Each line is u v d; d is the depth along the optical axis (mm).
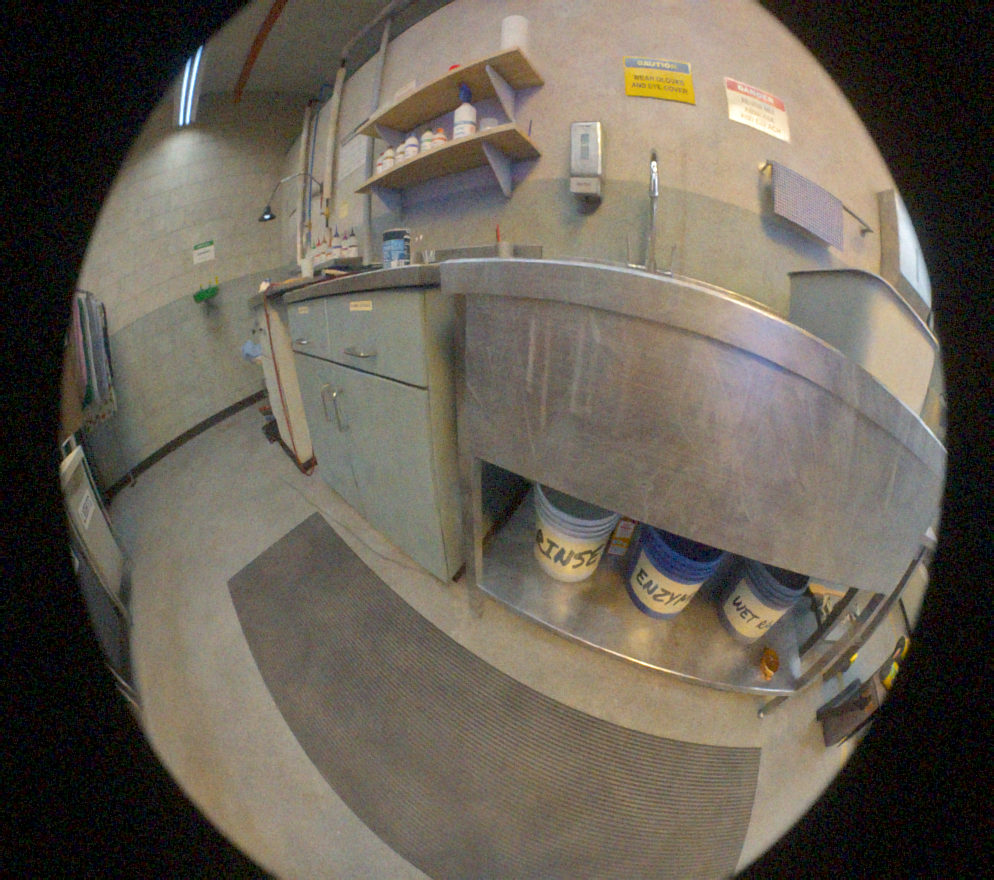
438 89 613
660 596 564
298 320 817
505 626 800
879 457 110
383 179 865
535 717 549
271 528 980
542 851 222
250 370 2042
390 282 487
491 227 937
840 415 159
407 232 674
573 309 331
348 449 872
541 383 392
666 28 256
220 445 1470
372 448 763
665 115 468
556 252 858
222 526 886
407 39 639
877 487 115
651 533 584
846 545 165
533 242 884
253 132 1036
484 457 501
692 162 501
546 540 704
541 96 623
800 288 329
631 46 373
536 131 699
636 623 601
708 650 483
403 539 871
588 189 641
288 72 802
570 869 165
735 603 496
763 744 256
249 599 656
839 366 144
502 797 358
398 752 428
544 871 170
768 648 400
